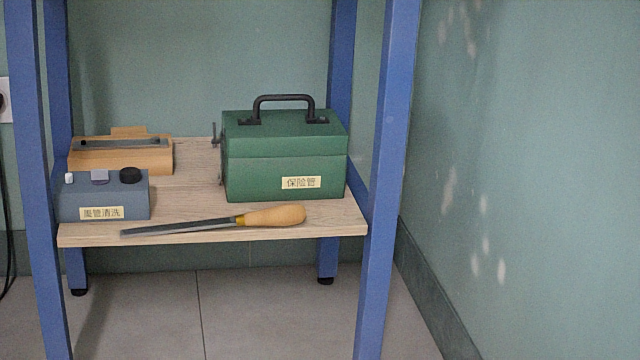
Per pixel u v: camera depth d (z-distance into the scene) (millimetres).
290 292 1437
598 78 790
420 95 1375
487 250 1105
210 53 1310
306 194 1118
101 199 1017
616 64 753
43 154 932
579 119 836
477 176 1135
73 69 1274
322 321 1360
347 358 1269
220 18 1286
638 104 718
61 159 1241
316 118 1134
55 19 1149
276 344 1293
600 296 799
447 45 1232
